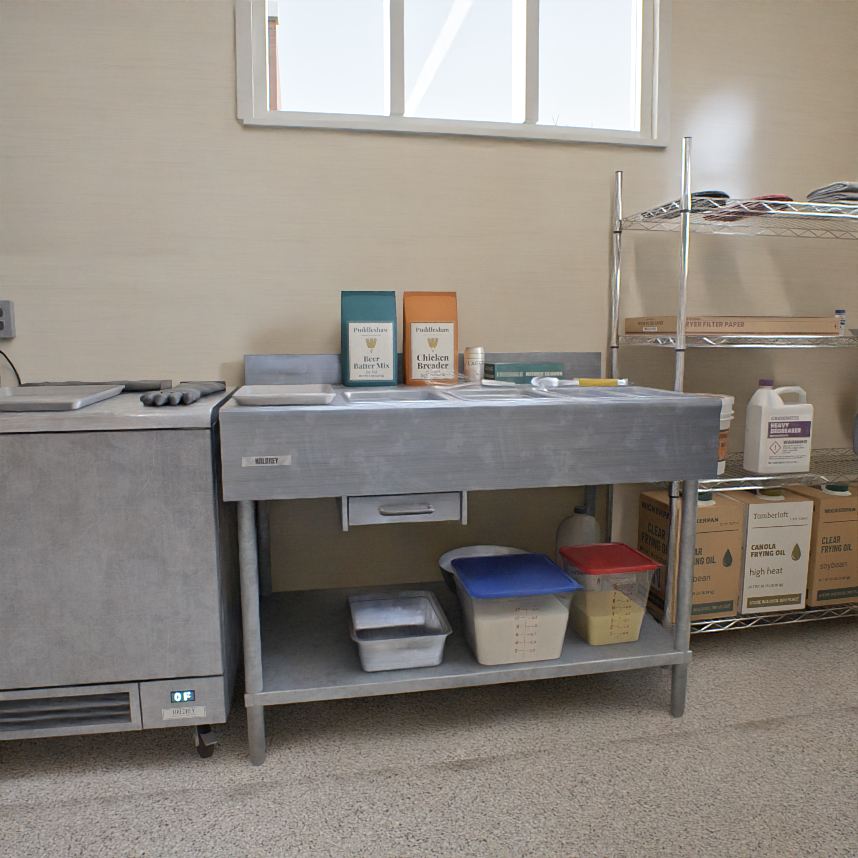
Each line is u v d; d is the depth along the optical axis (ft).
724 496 7.500
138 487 5.005
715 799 5.070
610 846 4.613
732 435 8.636
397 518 5.404
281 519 7.720
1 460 4.804
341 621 6.815
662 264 8.164
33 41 6.634
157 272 7.142
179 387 6.025
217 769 5.474
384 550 7.988
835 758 5.524
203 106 7.012
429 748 5.779
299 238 7.363
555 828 4.800
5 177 6.752
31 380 7.048
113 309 7.109
